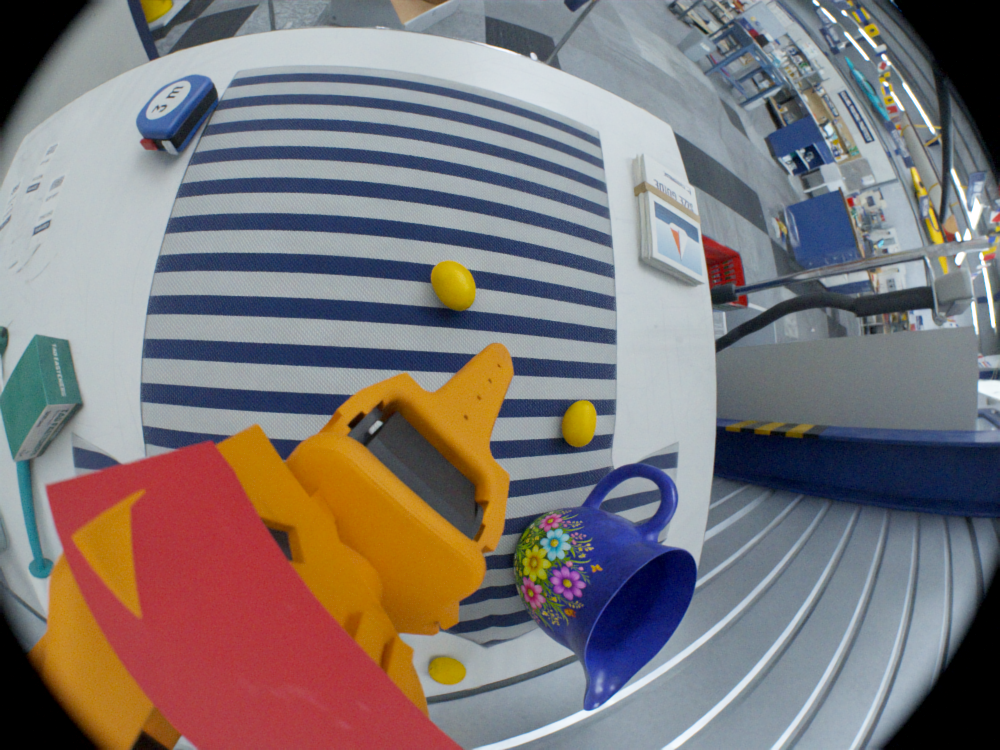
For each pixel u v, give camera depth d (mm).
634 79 1698
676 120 1829
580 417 237
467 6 1231
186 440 159
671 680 197
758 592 290
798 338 2438
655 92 1779
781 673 138
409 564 56
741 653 195
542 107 268
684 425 320
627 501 284
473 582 58
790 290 2415
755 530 456
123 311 139
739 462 796
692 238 316
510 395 244
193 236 161
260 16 775
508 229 249
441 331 227
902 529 207
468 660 225
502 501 79
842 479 467
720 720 122
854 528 309
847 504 398
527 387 249
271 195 184
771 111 3579
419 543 55
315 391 196
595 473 271
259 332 183
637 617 178
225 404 172
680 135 1815
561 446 259
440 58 234
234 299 176
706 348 340
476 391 96
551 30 1450
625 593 205
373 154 211
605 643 166
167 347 155
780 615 223
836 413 596
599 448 273
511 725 177
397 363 216
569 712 186
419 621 59
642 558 142
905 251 170
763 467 713
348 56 201
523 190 255
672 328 317
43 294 89
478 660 228
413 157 222
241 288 178
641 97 1691
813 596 224
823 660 116
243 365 178
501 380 108
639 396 295
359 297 208
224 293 173
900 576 127
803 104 2586
